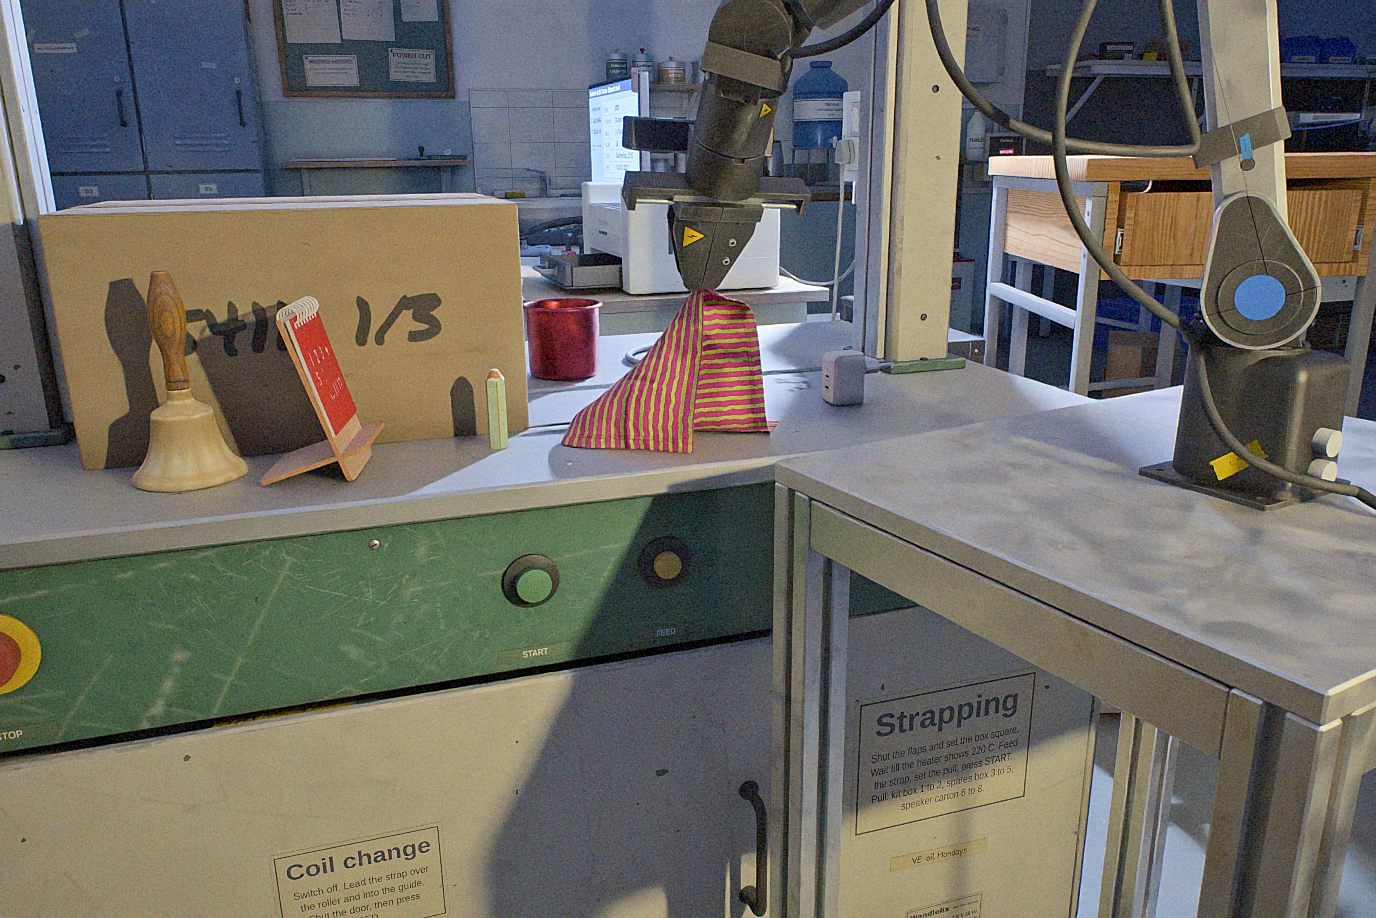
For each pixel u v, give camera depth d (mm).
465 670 822
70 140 3734
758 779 925
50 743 736
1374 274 1664
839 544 681
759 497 865
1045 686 1022
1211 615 480
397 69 4420
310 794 794
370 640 791
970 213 5485
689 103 4767
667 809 902
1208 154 613
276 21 4225
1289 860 436
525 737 840
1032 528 592
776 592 753
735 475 839
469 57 4510
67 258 788
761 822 893
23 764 724
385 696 1103
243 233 822
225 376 845
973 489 662
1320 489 609
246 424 860
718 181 791
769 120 769
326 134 4411
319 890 817
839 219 1684
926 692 976
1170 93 5683
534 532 810
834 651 748
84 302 800
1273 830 440
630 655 1433
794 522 720
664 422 856
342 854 815
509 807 852
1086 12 562
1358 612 481
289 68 4291
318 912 822
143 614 733
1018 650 556
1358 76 5592
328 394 793
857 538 664
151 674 746
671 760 890
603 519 826
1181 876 1483
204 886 787
